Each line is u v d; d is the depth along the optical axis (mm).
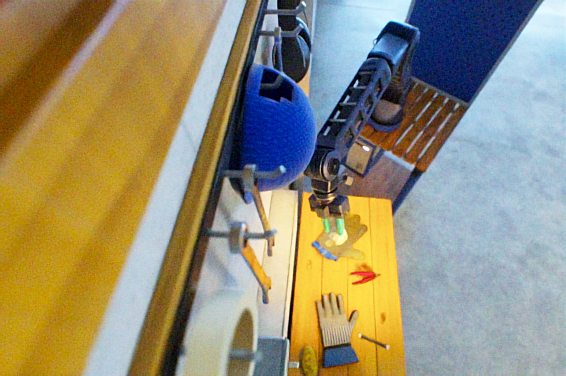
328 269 1068
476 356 1791
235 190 439
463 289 1993
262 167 369
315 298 1014
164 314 205
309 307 998
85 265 120
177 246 229
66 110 104
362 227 1162
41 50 107
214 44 301
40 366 102
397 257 2077
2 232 85
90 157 118
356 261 1090
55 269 105
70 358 115
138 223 156
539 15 3904
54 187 102
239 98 335
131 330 189
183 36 191
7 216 87
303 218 1165
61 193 105
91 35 115
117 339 175
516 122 2847
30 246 95
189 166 261
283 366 408
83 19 118
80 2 124
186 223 239
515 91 3081
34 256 96
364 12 3661
